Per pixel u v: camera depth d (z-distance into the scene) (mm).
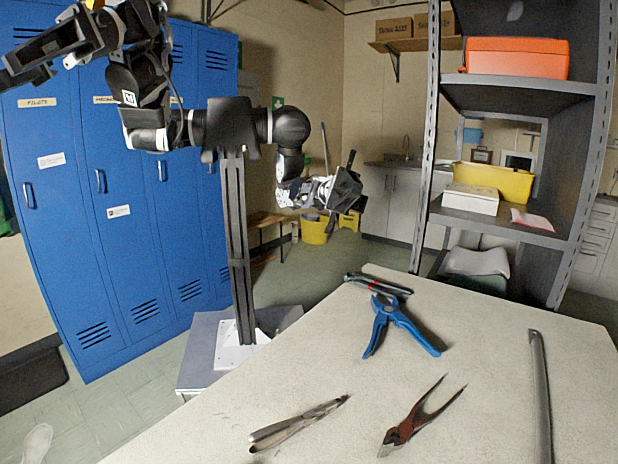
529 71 570
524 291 1104
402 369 470
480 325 576
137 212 1230
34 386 993
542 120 1126
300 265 2553
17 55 140
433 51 659
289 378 455
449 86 850
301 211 3203
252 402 402
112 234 1142
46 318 1241
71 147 907
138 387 1151
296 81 2634
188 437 329
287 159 725
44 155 823
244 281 808
